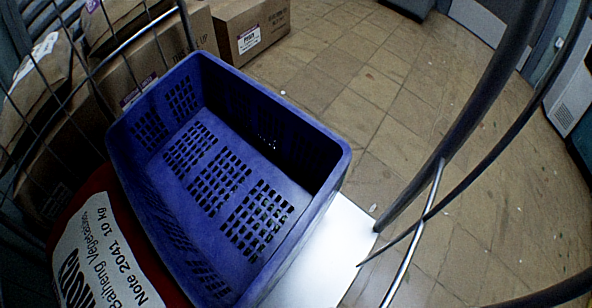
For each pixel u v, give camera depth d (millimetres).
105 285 206
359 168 688
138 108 365
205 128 511
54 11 403
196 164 426
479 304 430
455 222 580
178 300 260
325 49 1014
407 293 488
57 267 197
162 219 301
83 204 280
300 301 356
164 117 426
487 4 1090
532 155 712
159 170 417
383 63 975
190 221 366
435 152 224
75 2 484
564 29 549
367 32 1124
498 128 796
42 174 287
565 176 625
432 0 1257
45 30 404
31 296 166
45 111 272
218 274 315
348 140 742
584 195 520
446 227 575
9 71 291
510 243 511
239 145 450
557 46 674
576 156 642
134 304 213
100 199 300
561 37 611
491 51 1235
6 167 180
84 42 535
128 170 310
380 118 795
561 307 272
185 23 457
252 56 957
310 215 258
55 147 311
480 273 481
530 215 551
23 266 186
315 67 939
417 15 1226
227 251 342
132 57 428
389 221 365
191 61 429
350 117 794
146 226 242
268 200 392
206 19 559
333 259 396
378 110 816
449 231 567
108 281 213
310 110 809
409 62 997
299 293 364
